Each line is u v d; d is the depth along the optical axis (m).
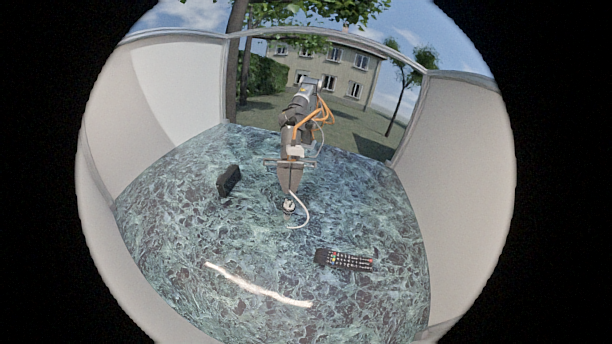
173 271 0.184
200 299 0.161
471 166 0.179
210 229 0.320
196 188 0.422
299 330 0.152
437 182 0.372
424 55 1.869
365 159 0.822
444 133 0.341
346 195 0.526
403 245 0.347
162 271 0.166
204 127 0.810
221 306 0.167
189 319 0.100
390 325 0.124
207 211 0.363
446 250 0.206
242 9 0.606
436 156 0.399
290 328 0.156
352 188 0.566
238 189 0.463
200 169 0.506
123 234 0.152
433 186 0.395
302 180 0.559
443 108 0.326
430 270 0.233
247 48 3.223
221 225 0.340
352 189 0.561
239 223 0.360
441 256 0.217
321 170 0.637
